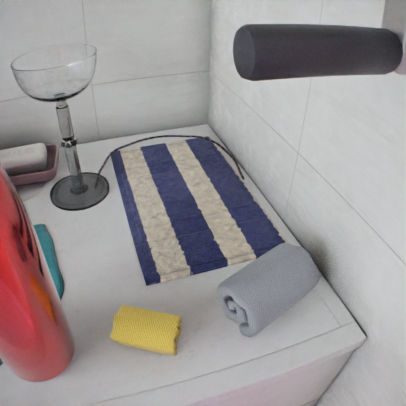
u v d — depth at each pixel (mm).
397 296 281
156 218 452
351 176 316
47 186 508
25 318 220
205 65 598
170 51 563
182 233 432
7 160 496
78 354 308
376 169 283
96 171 538
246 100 494
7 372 286
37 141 579
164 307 354
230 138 580
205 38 568
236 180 518
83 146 597
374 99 267
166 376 296
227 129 585
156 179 517
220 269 394
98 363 303
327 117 332
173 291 369
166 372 299
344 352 325
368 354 329
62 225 444
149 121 629
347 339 323
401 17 146
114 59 541
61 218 454
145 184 507
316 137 356
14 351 233
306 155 381
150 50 552
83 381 288
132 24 516
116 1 486
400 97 240
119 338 300
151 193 491
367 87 271
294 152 403
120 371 298
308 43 135
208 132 637
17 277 200
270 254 350
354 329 332
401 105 241
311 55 137
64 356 278
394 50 148
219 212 463
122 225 446
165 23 532
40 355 250
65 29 487
